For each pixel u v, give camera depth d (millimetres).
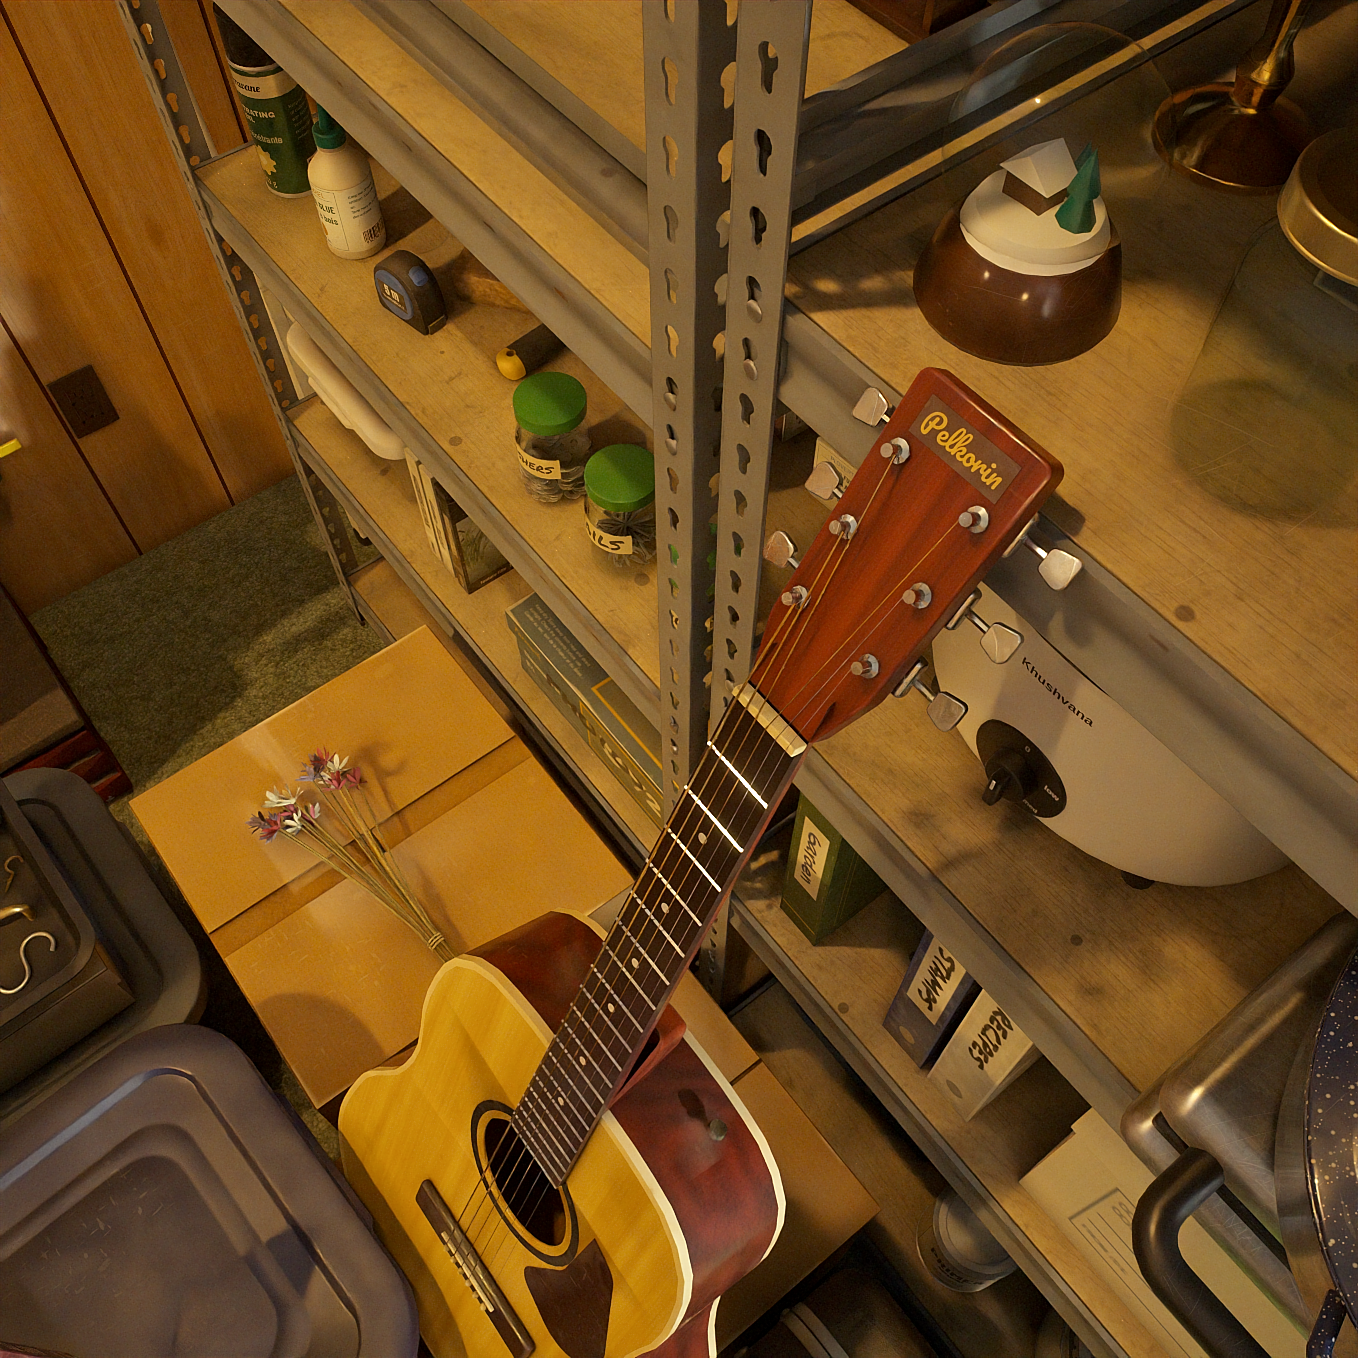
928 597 530
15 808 1344
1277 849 739
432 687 1488
